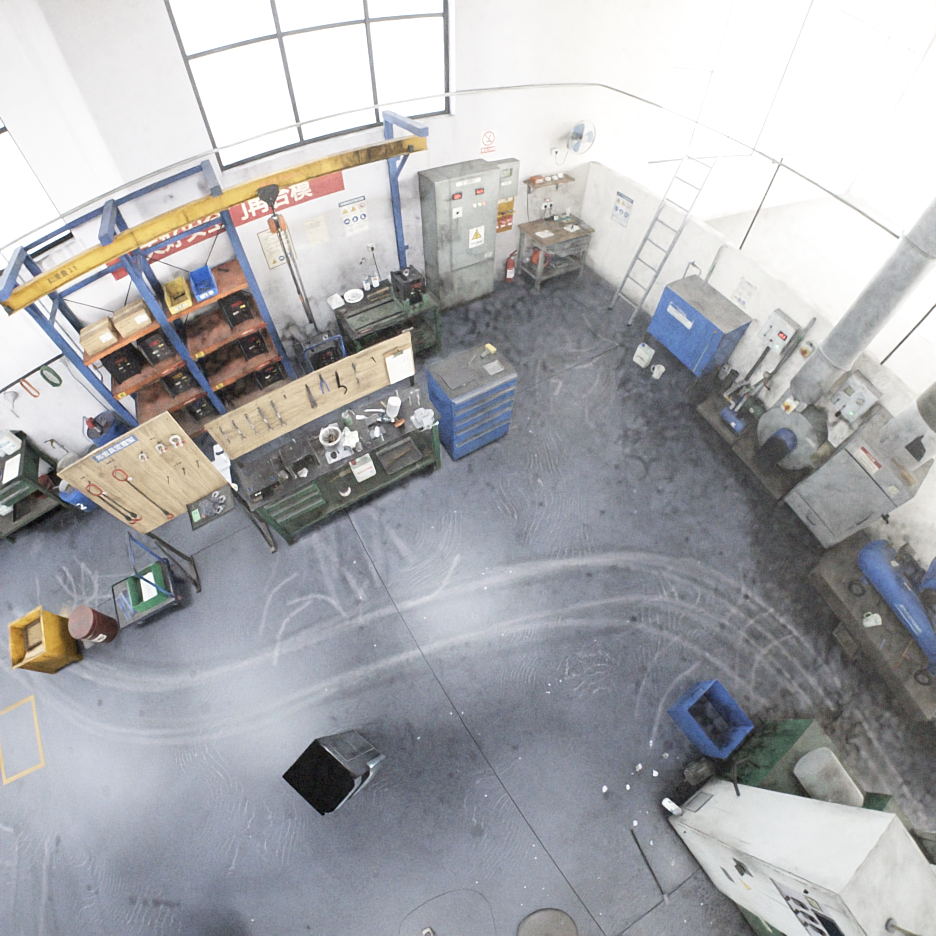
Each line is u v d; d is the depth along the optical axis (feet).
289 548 12.331
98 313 10.465
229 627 11.014
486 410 12.320
